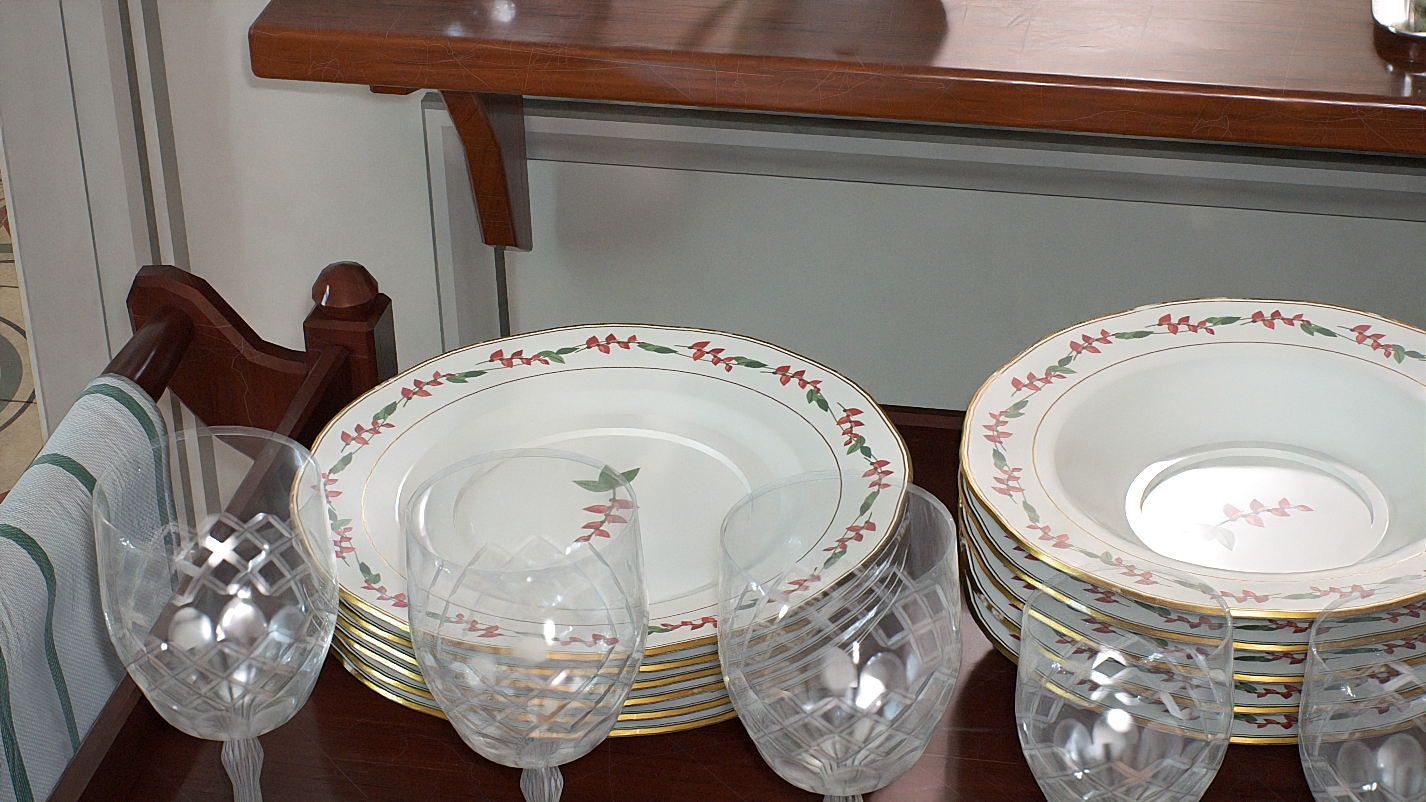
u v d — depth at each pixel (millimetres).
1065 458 1383
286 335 2039
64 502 1464
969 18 1614
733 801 1340
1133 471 1408
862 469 1436
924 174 1884
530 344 1529
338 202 1984
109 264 2005
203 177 1995
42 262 2027
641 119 1898
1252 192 1844
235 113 1968
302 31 1630
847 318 1951
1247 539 1370
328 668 1426
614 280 1971
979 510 1360
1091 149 1849
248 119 1968
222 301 1612
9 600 1408
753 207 1927
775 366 1507
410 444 1472
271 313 2033
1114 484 1396
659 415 1499
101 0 1913
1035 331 1929
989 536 1343
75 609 1472
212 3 1935
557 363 1521
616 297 1976
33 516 1447
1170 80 1550
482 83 1621
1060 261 1903
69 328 2046
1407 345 1433
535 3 1645
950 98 1573
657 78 1600
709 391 1501
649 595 1381
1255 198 1849
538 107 1912
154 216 1989
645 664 1328
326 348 1582
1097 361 1435
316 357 1592
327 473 1445
